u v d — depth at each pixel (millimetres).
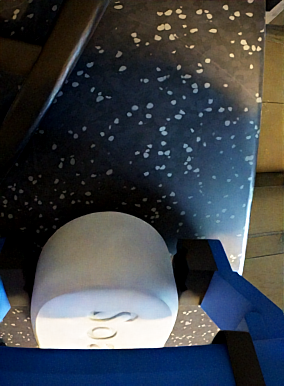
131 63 56
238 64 60
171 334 164
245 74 63
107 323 95
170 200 95
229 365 62
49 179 78
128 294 75
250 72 62
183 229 106
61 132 67
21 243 83
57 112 62
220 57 58
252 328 80
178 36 51
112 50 51
